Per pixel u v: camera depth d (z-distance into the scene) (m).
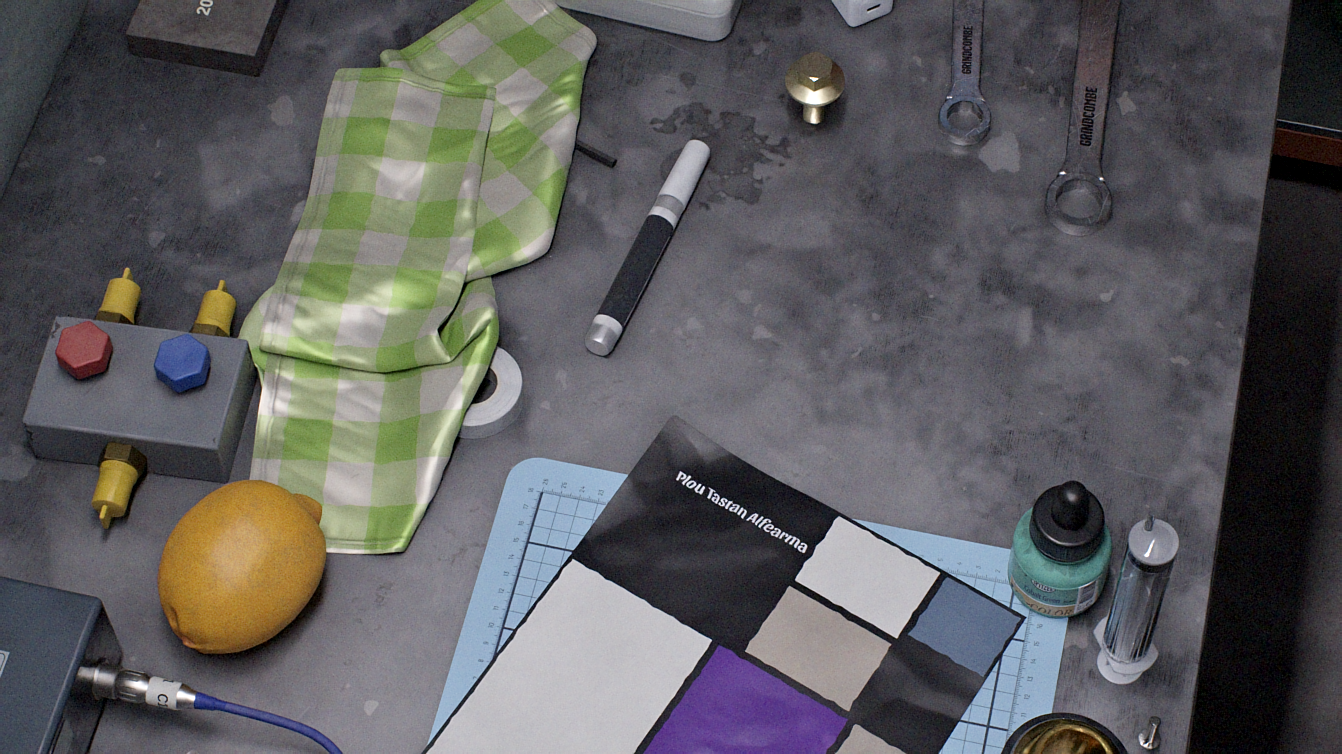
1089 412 1.453
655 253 1.495
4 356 1.480
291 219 1.526
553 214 1.512
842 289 1.496
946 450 1.442
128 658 1.383
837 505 1.425
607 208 1.527
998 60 1.579
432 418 1.435
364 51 1.588
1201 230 1.514
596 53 1.585
